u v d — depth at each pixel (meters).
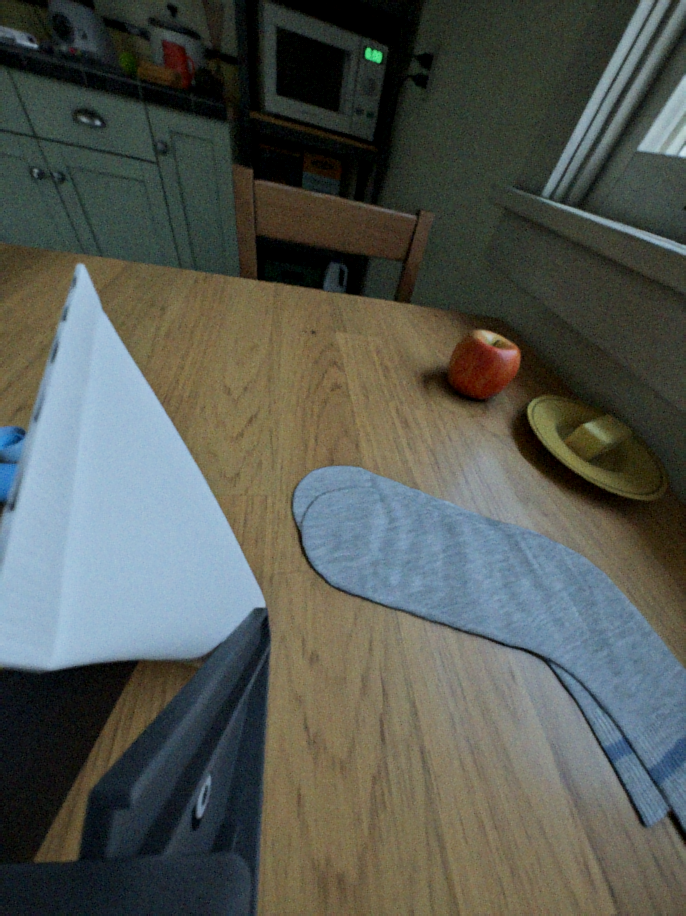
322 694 0.140
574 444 0.296
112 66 1.019
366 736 0.134
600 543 0.237
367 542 0.192
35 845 0.057
